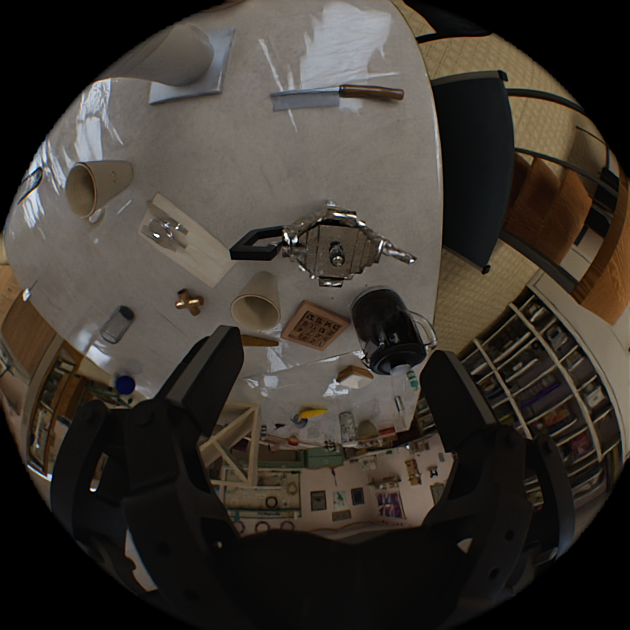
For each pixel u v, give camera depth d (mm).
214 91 153
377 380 843
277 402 935
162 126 175
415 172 279
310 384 811
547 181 566
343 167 273
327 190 299
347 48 130
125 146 173
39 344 692
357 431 1295
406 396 1052
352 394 934
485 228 356
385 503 3097
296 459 3793
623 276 157
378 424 1486
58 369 1824
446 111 262
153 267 357
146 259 340
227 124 204
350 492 3605
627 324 421
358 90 175
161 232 300
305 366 696
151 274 368
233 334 68
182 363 55
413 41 105
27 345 525
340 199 312
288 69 154
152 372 673
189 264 360
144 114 146
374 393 956
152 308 436
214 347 59
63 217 198
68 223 215
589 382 741
